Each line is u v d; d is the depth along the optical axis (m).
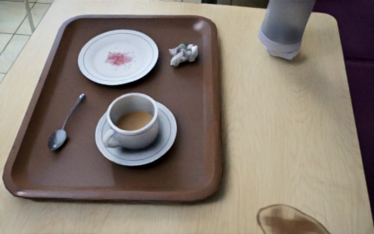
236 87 0.684
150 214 0.528
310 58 0.732
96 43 0.743
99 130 0.597
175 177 0.561
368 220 0.518
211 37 0.744
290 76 0.701
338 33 0.780
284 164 0.578
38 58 0.744
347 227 0.512
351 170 0.569
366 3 1.315
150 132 0.553
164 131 0.598
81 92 0.677
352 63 1.137
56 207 0.537
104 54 0.733
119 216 0.527
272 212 0.527
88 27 0.796
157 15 0.794
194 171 0.568
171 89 0.678
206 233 0.509
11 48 1.874
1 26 1.991
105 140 0.537
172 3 0.858
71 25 0.784
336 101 0.659
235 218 0.522
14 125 0.636
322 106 0.652
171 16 0.791
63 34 0.760
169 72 0.707
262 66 0.719
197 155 0.586
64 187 0.547
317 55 0.737
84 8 0.851
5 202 0.544
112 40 0.754
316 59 0.729
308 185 0.554
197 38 0.770
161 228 0.515
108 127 0.605
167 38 0.772
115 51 0.739
